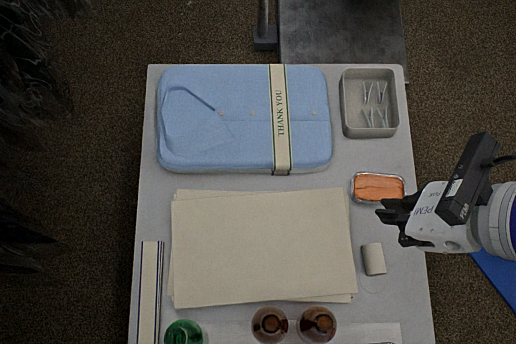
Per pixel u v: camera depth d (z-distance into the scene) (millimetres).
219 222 917
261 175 992
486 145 603
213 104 962
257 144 956
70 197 1508
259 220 919
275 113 977
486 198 604
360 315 906
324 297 877
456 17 1749
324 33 1623
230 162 941
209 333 890
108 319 1394
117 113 1604
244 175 991
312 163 959
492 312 1419
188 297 871
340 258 899
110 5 1740
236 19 1730
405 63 1592
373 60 1593
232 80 997
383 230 959
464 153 614
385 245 950
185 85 971
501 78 1672
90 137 1574
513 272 1446
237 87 993
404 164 1005
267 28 1610
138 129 1586
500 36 1727
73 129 1582
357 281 926
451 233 648
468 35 1726
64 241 1464
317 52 1599
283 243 906
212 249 900
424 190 732
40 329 1381
